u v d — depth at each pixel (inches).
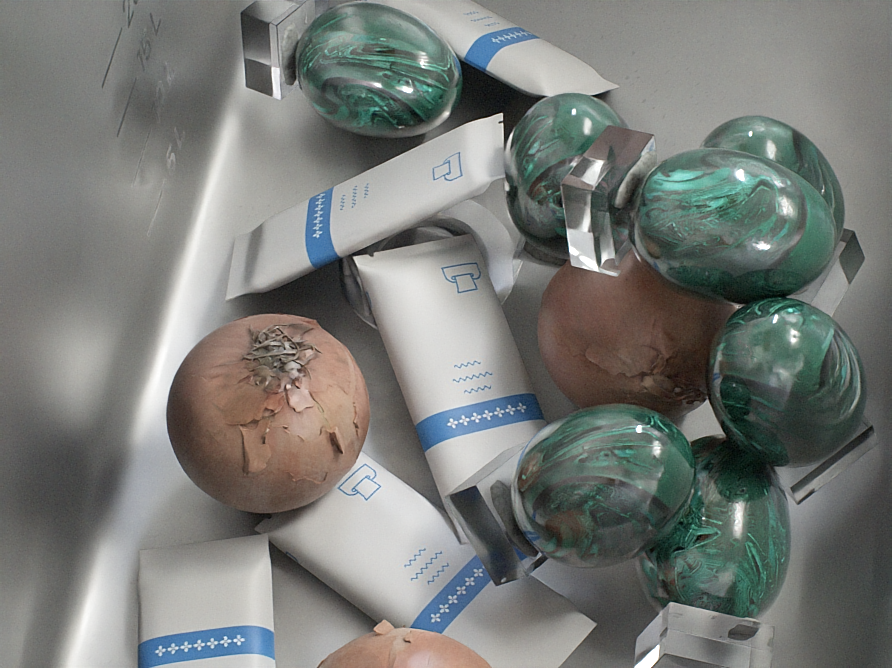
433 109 35.78
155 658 31.58
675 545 30.55
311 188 36.76
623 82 37.68
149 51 33.68
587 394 32.47
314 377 31.48
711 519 30.51
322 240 34.22
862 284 34.72
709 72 37.70
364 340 35.02
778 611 31.95
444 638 29.32
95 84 31.62
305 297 35.54
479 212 36.20
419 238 35.97
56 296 30.89
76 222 31.41
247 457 31.16
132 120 33.46
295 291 35.62
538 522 30.14
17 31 28.42
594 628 32.02
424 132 36.36
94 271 32.41
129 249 33.95
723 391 30.14
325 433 31.44
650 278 31.85
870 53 37.44
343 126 36.48
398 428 34.08
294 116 37.64
